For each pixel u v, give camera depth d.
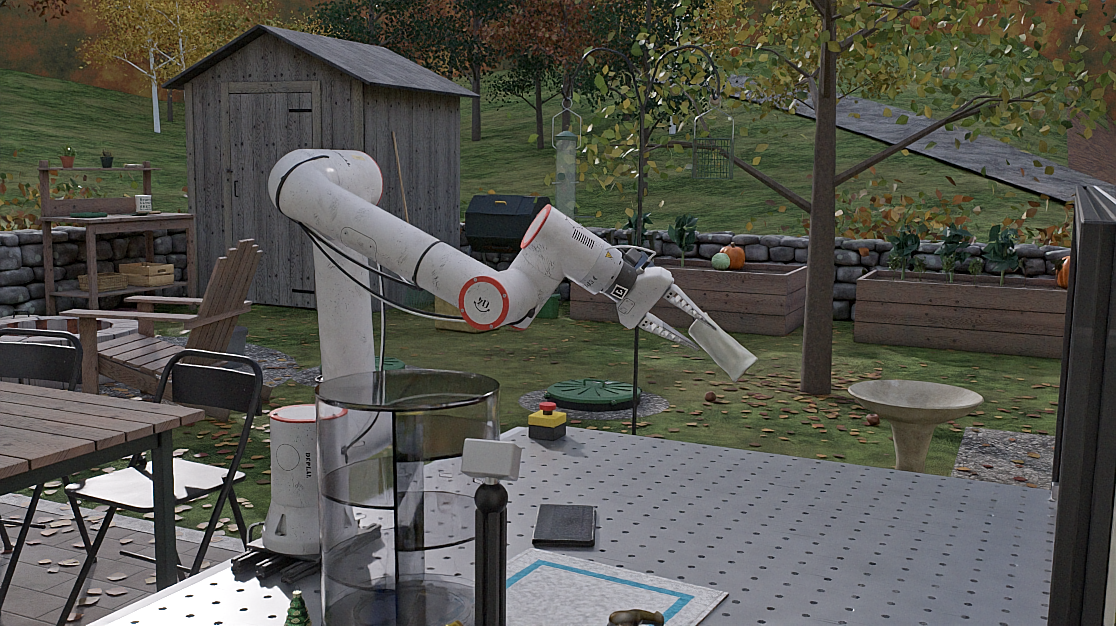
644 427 5.613
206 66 9.883
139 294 9.876
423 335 8.447
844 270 9.504
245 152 9.844
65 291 8.897
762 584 1.664
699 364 7.408
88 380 5.629
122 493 2.919
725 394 6.453
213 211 10.110
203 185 10.122
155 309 9.591
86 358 5.613
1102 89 5.584
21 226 11.857
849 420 5.841
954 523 1.965
